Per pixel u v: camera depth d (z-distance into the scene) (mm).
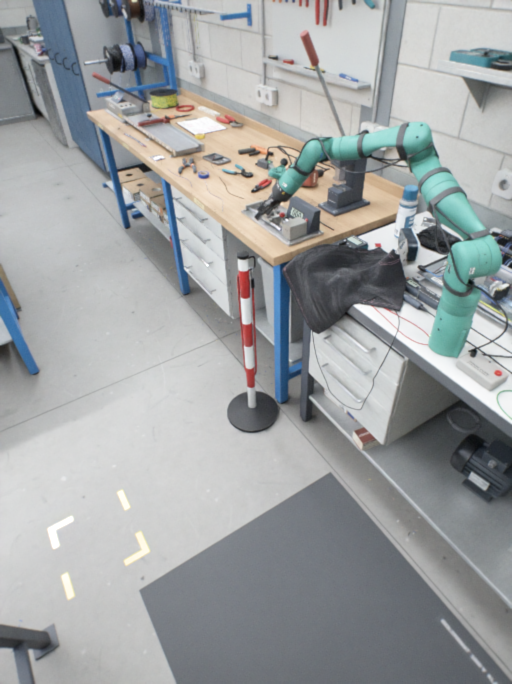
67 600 1667
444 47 1641
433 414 1794
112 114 3160
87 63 3568
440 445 1883
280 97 2553
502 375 1174
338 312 1524
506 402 1148
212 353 2638
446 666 1479
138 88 3529
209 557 1763
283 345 2072
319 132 2384
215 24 2831
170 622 1599
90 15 3771
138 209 3648
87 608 1645
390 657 1502
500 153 1612
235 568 1730
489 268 1089
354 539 1798
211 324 2838
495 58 1380
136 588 1691
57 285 3217
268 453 2115
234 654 1522
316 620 1590
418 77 1775
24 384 2498
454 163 1781
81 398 2408
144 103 3047
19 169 4924
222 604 1637
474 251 1075
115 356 2645
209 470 2057
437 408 1782
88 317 2930
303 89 2365
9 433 2249
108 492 1990
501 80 1333
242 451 2128
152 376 2514
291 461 2079
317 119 2360
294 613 1608
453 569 1706
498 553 1551
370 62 1920
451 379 1215
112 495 1979
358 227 1863
